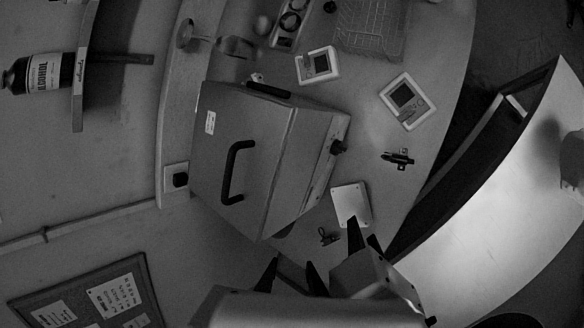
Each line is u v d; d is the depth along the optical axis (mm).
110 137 383
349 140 415
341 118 352
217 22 427
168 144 488
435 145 325
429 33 282
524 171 307
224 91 278
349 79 388
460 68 268
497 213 363
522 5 418
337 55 389
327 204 468
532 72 330
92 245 412
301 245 530
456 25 247
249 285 1519
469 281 416
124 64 337
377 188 401
